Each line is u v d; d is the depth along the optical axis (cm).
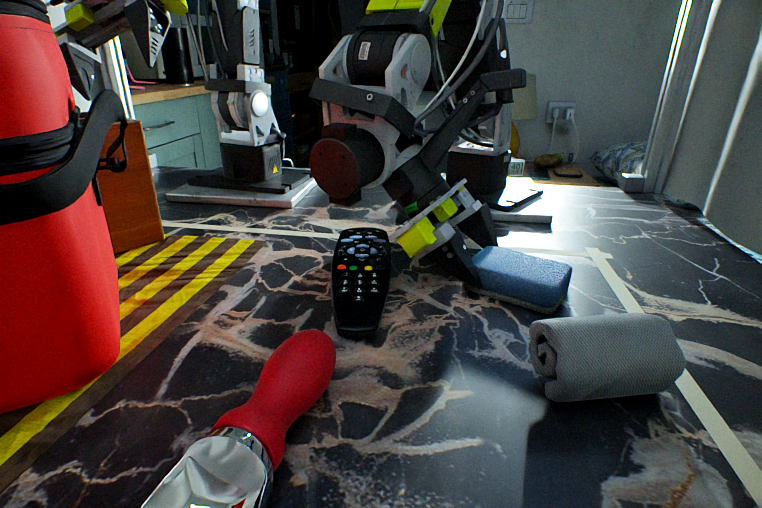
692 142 73.3
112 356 33.8
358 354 36.8
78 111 38.2
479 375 34.5
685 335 39.7
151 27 46.0
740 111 62.3
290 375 28.5
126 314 41.8
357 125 43.4
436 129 46.6
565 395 30.4
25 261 27.4
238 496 23.8
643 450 28.2
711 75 69.2
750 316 42.7
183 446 28.2
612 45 174.5
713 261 53.8
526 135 191.9
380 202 73.7
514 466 27.0
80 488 25.5
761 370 35.5
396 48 40.8
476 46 57.9
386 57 41.1
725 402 32.2
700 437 29.3
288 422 27.0
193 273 49.6
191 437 28.8
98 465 26.9
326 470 26.6
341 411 31.0
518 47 179.4
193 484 24.1
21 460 27.1
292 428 29.6
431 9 41.8
